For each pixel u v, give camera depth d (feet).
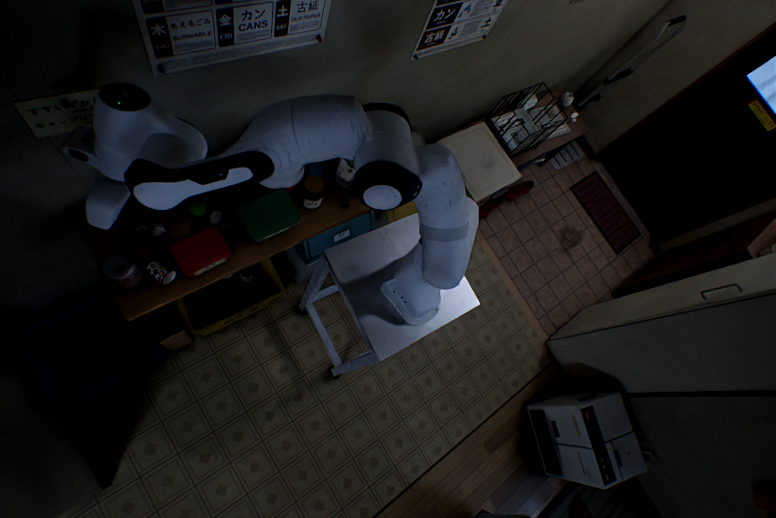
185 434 5.460
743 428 5.240
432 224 2.735
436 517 6.186
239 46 2.905
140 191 2.120
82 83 2.502
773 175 7.421
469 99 6.268
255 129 2.100
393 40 3.855
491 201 8.154
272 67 3.287
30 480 3.658
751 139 7.484
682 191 8.847
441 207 2.553
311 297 5.495
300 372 6.199
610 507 7.200
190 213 3.760
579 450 6.093
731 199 8.125
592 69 8.591
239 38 2.842
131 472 5.143
